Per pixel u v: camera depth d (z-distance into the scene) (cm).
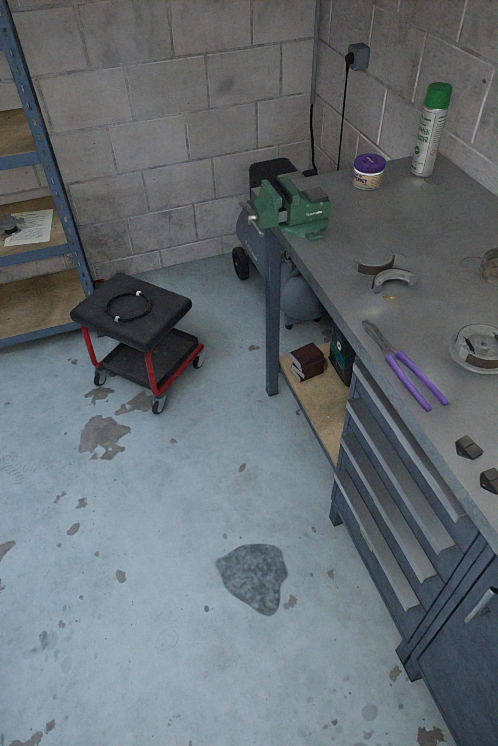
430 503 106.3
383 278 121.7
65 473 192.4
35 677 148.3
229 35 209.5
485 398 99.3
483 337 107.8
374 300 118.9
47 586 165.1
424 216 141.6
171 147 232.4
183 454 196.8
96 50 197.8
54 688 146.4
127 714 141.8
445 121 160.0
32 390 219.7
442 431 94.4
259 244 233.1
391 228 138.1
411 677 144.1
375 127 196.8
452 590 106.9
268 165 225.6
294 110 239.7
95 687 146.3
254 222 132.6
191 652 151.6
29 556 171.8
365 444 130.1
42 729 140.1
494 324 112.8
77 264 211.0
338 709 141.5
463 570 100.5
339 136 224.7
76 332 242.9
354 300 119.1
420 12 158.2
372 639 152.9
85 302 195.1
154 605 160.5
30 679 148.0
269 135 243.9
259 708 142.1
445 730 138.0
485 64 140.0
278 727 139.1
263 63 221.2
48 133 212.4
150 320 187.7
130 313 190.4
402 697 143.1
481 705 108.4
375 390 109.4
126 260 264.1
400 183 153.6
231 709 142.1
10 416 210.8
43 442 201.9
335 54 210.4
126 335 183.1
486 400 99.0
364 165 147.0
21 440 202.8
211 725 139.8
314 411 186.4
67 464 195.0
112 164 228.9
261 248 231.4
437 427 95.0
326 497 183.6
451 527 100.4
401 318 114.7
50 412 211.7
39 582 166.0
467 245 132.3
